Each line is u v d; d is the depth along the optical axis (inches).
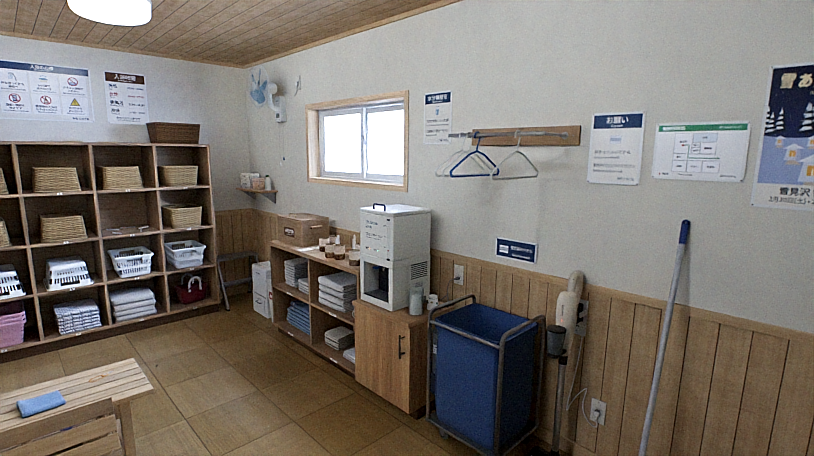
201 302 157.82
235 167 173.68
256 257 175.00
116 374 82.82
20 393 75.54
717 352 65.68
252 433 91.19
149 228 146.60
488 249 94.95
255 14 106.36
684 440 70.45
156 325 146.36
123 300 138.22
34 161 129.26
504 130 87.81
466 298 93.82
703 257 65.65
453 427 86.32
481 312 94.71
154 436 89.56
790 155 56.80
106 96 140.03
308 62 137.60
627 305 74.74
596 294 78.53
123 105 143.71
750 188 60.48
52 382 79.43
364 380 105.03
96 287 145.01
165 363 120.79
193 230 165.07
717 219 63.78
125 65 142.71
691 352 68.30
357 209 127.76
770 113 57.78
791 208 57.36
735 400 64.64
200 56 153.83
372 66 115.63
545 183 83.31
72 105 134.07
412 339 91.67
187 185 147.28
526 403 85.42
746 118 59.88
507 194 89.80
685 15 63.64
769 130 58.08
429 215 101.04
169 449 85.71
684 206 66.72
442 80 98.79
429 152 104.30
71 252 138.82
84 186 138.97
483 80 90.78
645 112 69.01
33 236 130.71
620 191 73.42
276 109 149.87
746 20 58.56
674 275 66.42
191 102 158.77
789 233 57.94
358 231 128.66
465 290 101.11
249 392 106.87
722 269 64.03
